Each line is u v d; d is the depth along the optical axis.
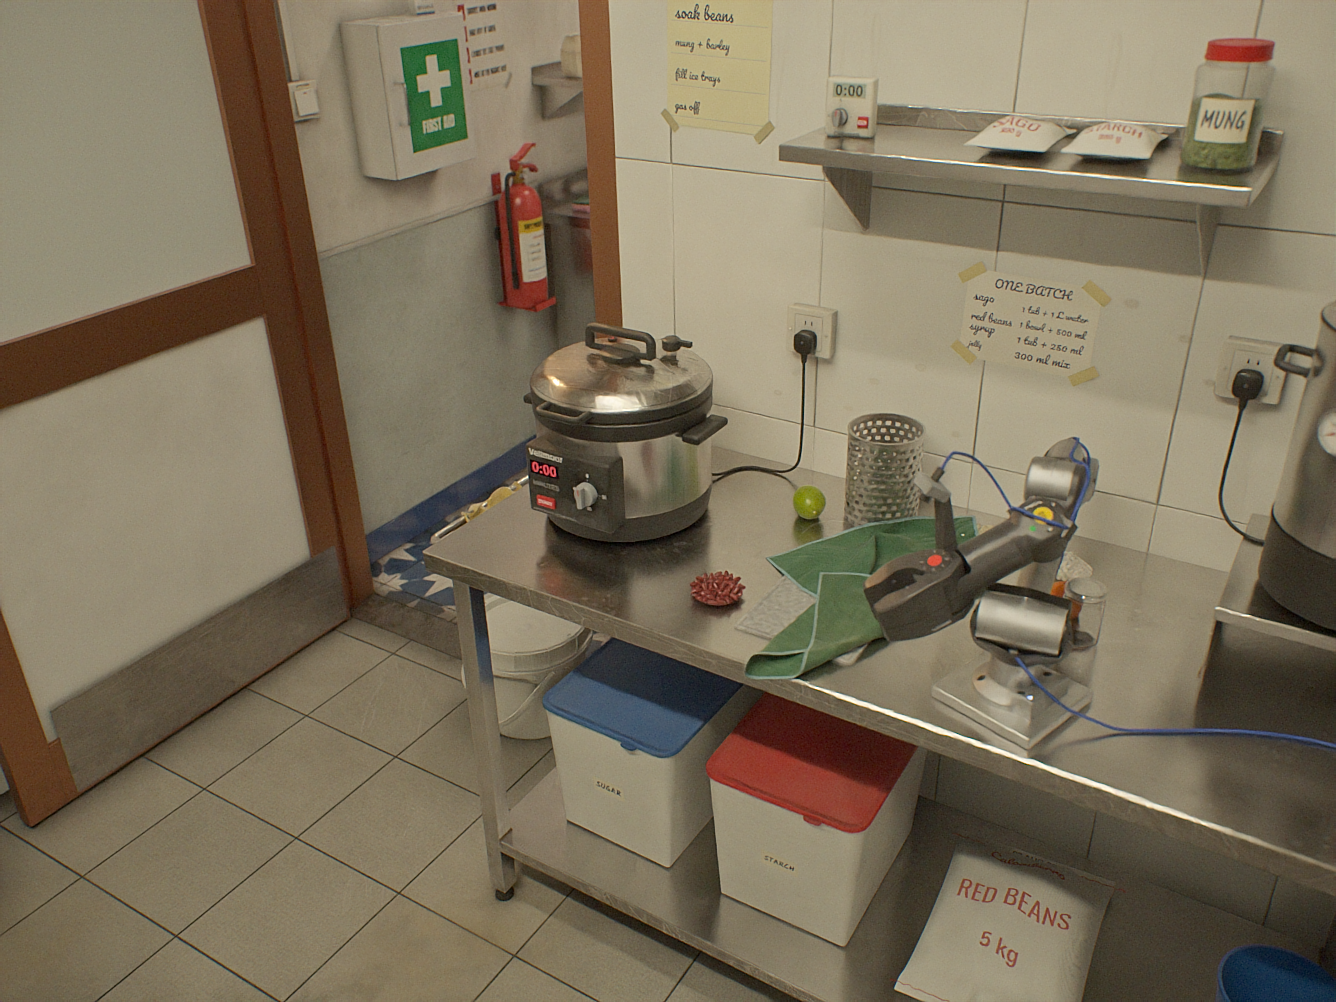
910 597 1.472
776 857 1.976
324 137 2.983
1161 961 1.970
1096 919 1.984
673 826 2.120
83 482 2.456
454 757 2.714
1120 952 1.987
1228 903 2.094
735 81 1.944
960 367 1.941
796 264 2.026
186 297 2.548
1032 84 1.698
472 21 3.333
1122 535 1.911
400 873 2.402
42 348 2.302
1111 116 1.659
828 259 1.989
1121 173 1.492
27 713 2.462
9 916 2.333
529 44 3.564
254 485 2.844
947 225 1.853
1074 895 1.985
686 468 1.912
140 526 2.598
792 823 1.911
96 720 2.607
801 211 1.979
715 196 2.057
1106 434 1.854
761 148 1.971
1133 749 1.472
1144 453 1.834
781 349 2.115
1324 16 1.483
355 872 2.407
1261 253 1.631
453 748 2.743
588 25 2.054
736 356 2.174
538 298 3.652
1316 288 1.613
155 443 2.581
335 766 2.697
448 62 3.100
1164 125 1.615
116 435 2.495
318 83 2.928
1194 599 1.769
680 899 2.105
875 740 2.026
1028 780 1.468
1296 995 1.761
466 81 3.174
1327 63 1.501
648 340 1.878
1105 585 1.808
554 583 1.847
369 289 3.232
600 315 2.310
